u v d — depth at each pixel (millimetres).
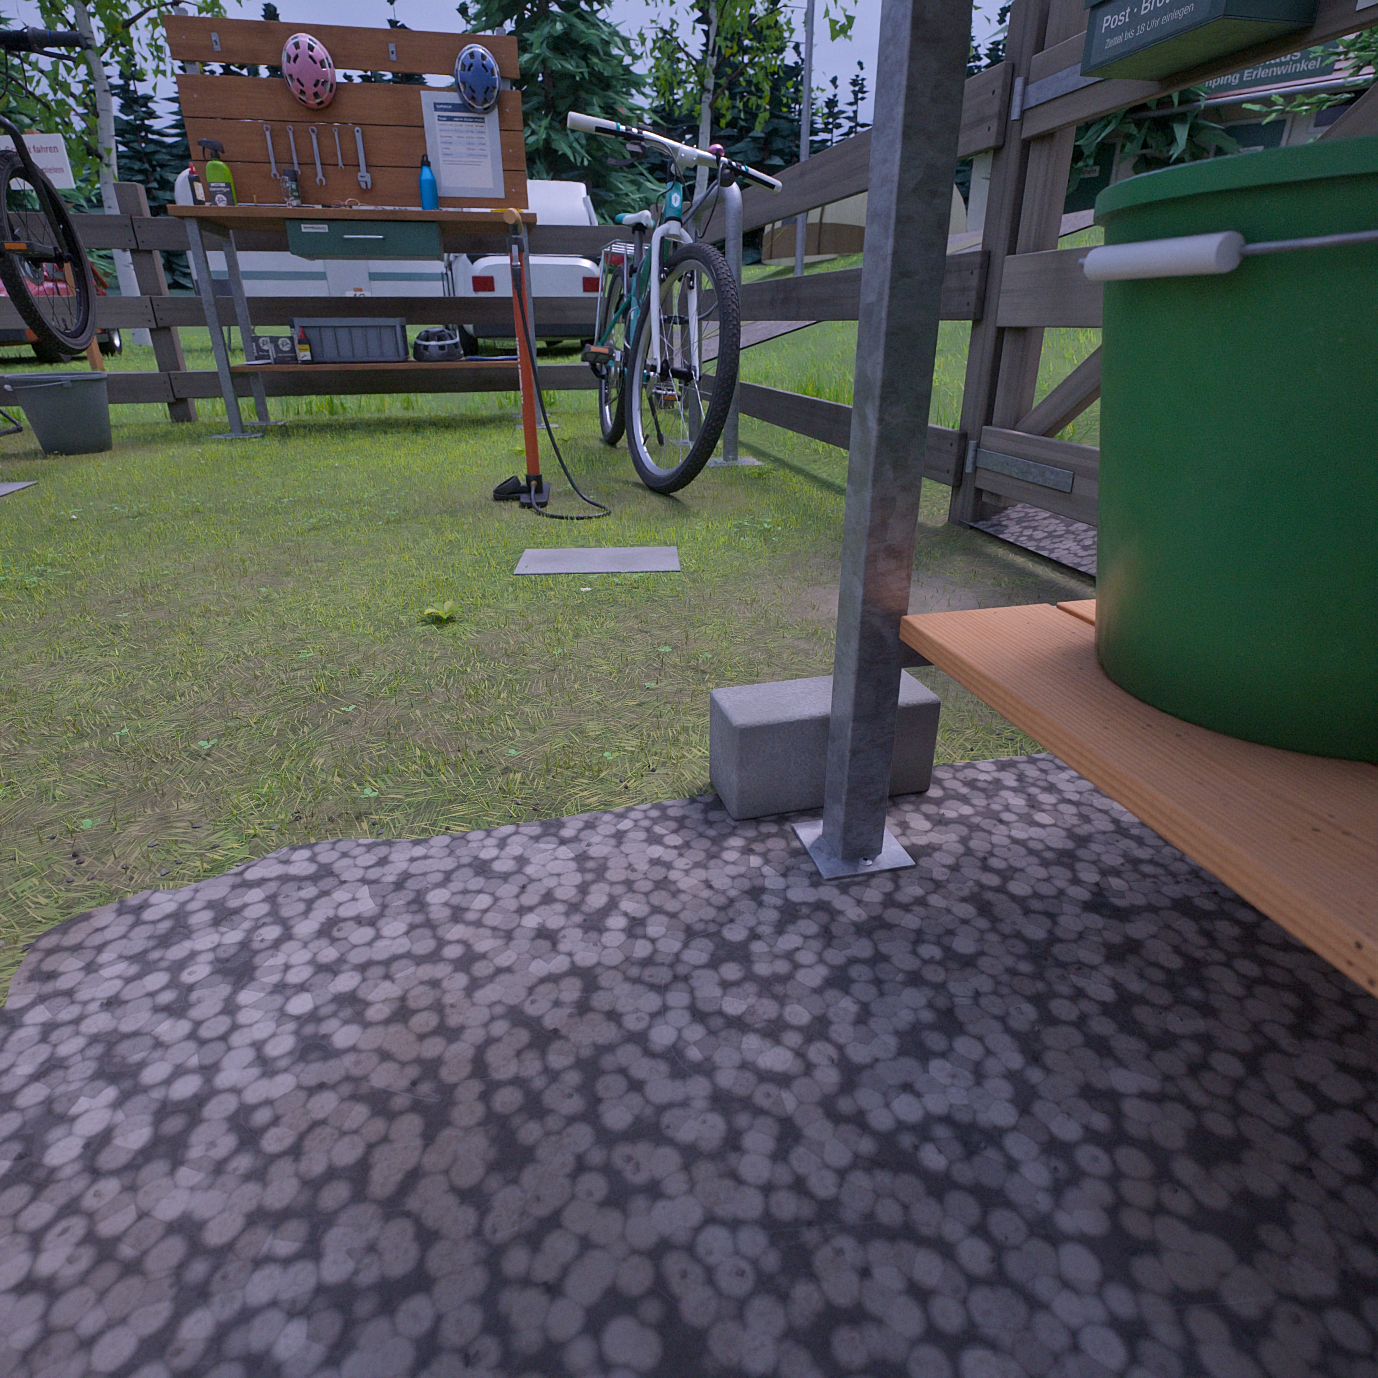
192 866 685
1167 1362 355
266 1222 412
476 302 3805
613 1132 457
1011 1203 419
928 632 563
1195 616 409
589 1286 384
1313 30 929
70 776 822
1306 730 395
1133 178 375
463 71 3251
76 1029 525
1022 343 1516
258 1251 399
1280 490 358
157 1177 434
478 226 3320
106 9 13574
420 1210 417
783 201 2503
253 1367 355
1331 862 323
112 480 2320
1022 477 1512
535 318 3887
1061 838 713
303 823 743
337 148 3313
